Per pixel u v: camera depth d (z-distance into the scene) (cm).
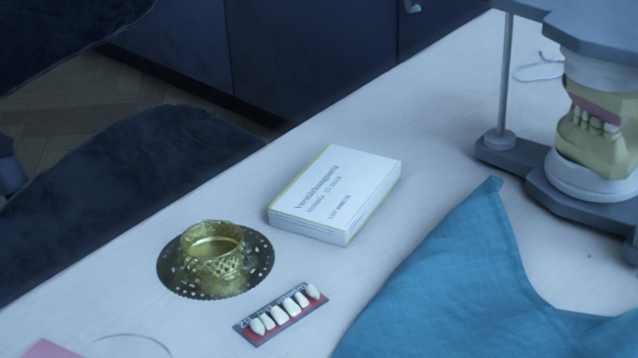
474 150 67.6
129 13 118.7
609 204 60.3
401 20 168.2
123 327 55.3
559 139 60.8
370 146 70.6
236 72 211.0
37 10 108.7
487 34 85.6
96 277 59.2
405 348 52.4
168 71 242.1
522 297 55.5
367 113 74.6
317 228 60.8
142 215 104.7
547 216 62.4
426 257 57.3
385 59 175.9
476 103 75.2
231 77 213.7
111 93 241.8
